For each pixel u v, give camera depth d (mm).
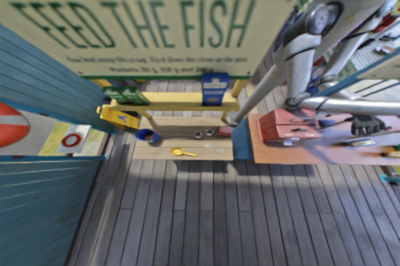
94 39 238
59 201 987
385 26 1115
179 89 1843
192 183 1318
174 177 1344
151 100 466
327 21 330
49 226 925
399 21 904
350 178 1316
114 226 1179
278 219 1187
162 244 1117
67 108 1054
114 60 290
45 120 881
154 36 230
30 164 816
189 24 209
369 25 421
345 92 531
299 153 610
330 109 399
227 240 1124
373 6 327
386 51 1026
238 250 1091
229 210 1214
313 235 1125
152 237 1137
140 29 218
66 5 184
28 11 193
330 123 659
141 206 1238
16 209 758
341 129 658
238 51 261
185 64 299
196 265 1056
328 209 1206
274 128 526
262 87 768
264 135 610
